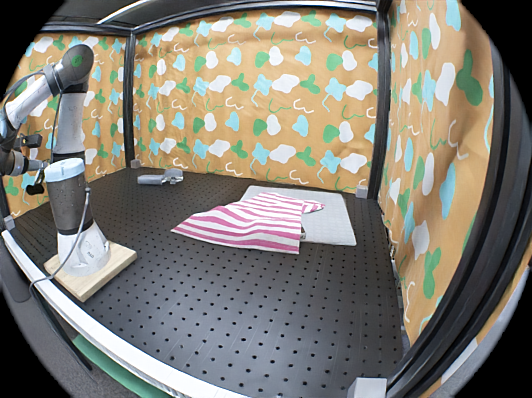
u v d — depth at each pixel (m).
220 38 0.862
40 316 1.010
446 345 0.130
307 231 0.626
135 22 1.961
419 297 0.301
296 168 0.954
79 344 0.772
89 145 0.915
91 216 0.405
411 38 0.416
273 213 0.690
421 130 0.407
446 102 0.281
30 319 0.937
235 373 0.264
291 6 0.714
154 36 0.931
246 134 0.969
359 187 0.856
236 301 0.398
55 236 0.510
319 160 0.916
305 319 0.362
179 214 0.696
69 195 0.343
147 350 0.278
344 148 0.876
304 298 0.408
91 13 1.338
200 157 1.055
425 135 0.387
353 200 0.838
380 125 0.757
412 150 0.486
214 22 0.840
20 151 0.393
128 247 0.519
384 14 0.604
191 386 0.238
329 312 0.374
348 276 0.462
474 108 0.193
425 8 0.283
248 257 0.522
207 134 1.019
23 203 0.600
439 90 0.306
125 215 0.668
